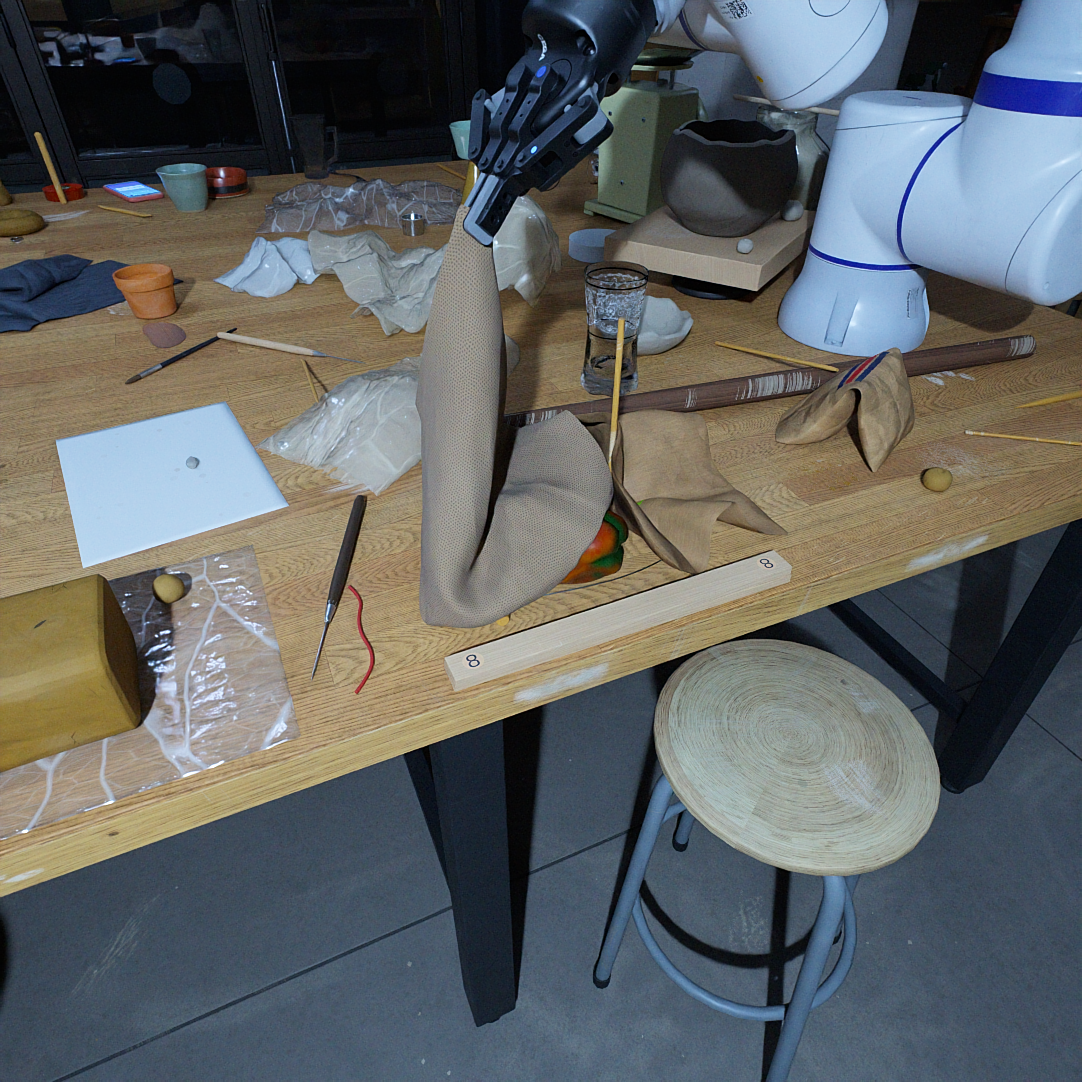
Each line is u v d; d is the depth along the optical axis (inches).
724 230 42.09
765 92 23.68
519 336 40.82
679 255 41.10
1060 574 41.90
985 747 49.77
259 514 27.52
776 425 33.18
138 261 49.99
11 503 27.97
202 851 50.24
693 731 31.91
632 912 39.32
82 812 17.94
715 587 23.58
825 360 38.62
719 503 25.22
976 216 30.95
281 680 21.23
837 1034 42.07
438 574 21.51
